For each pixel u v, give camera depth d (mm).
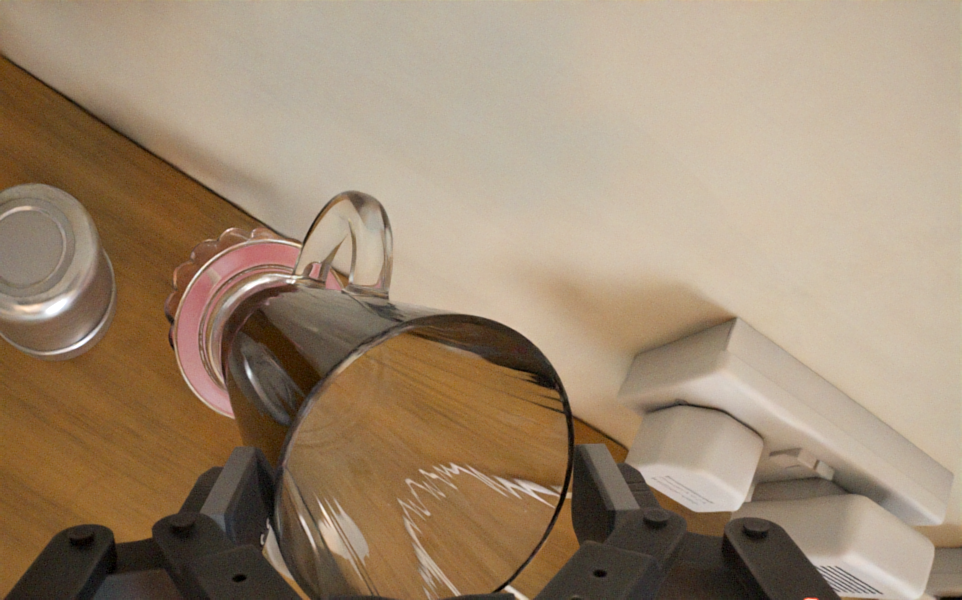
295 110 340
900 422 328
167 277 439
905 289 253
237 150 401
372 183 365
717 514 524
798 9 184
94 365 413
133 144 451
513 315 419
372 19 264
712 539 152
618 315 366
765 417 323
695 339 342
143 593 136
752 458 333
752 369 313
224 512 151
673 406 353
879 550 306
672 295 329
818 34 188
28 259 328
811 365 324
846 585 332
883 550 307
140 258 436
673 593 146
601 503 163
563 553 480
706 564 143
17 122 428
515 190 316
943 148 197
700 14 201
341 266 472
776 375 318
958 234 220
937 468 340
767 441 343
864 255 250
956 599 403
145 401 419
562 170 290
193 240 450
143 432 414
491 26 242
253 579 119
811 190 237
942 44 171
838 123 209
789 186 240
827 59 193
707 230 280
